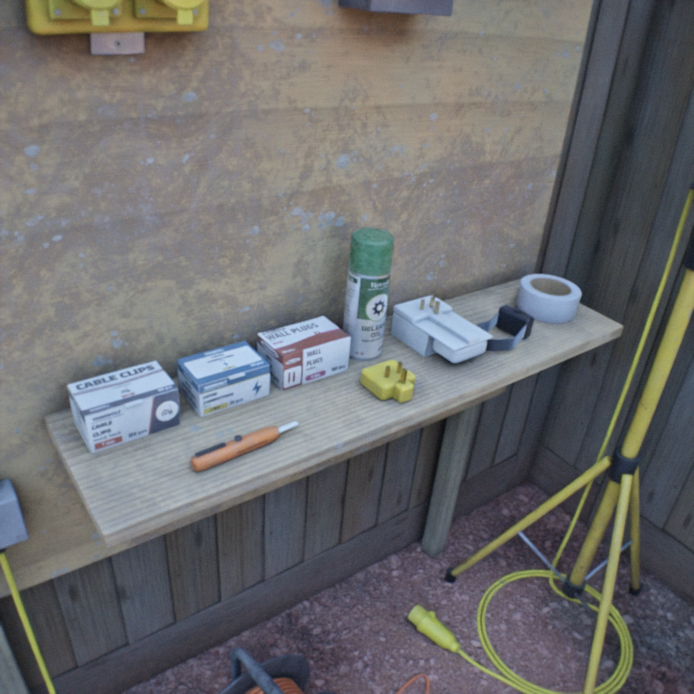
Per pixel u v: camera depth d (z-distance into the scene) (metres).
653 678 1.445
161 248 0.819
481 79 1.015
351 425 0.864
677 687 1.426
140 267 0.814
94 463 0.755
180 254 0.840
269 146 0.845
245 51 0.763
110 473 0.743
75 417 0.797
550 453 1.922
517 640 1.522
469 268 1.218
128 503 0.706
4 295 0.722
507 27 0.996
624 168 1.502
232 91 0.778
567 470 1.883
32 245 0.717
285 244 0.936
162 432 0.817
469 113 1.034
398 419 0.886
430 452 1.599
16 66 0.621
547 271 1.543
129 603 1.201
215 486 0.743
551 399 1.864
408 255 1.102
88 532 0.956
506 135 1.111
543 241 1.482
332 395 0.920
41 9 0.581
